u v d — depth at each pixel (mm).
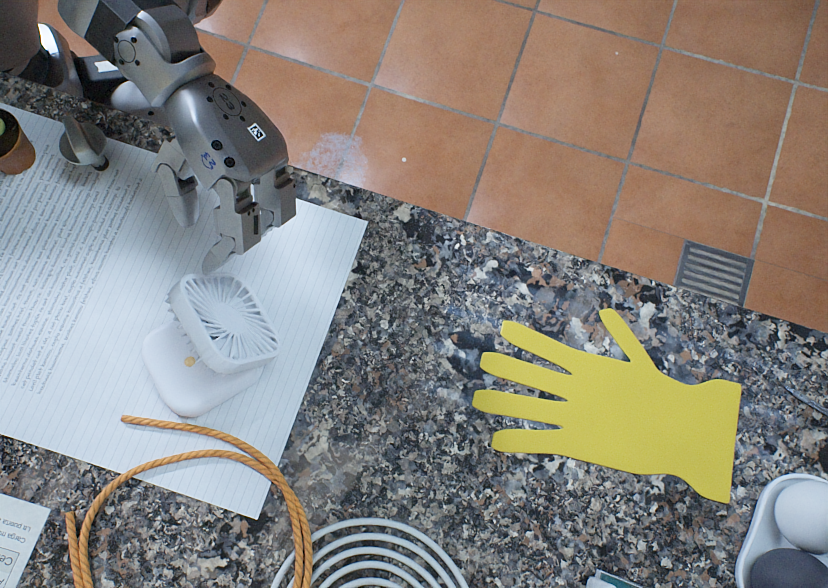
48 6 1823
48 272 743
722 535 685
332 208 762
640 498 692
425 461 699
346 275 744
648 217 1698
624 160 1735
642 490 694
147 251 749
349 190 768
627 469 697
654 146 1742
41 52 912
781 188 1717
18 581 672
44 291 738
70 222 756
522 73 1789
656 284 744
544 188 1714
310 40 1807
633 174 1724
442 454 701
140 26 566
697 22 1824
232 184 573
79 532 683
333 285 741
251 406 710
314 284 741
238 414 708
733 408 712
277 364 721
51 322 730
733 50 1805
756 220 1697
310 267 746
